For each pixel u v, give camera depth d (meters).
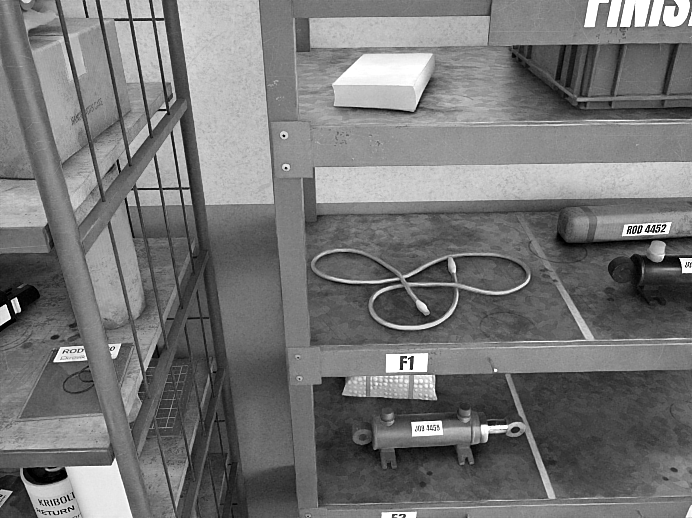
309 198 1.203
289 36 0.662
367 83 0.764
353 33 1.094
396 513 1.067
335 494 1.088
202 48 1.101
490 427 1.154
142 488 0.785
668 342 0.893
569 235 1.131
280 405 1.541
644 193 1.267
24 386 0.836
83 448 0.741
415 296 0.981
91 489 0.809
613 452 1.166
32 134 0.539
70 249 0.599
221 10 1.069
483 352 0.890
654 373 1.357
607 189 1.261
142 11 1.067
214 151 1.199
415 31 1.095
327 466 1.141
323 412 1.261
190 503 1.058
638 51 0.734
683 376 1.348
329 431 1.216
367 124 0.723
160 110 1.078
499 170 1.234
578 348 0.890
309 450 0.983
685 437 1.197
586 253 1.115
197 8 1.067
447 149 0.731
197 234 1.200
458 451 1.160
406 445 1.138
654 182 1.255
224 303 1.381
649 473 1.123
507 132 0.723
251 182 1.234
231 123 1.172
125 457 0.745
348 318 0.949
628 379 1.341
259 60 1.114
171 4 0.985
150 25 1.079
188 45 1.098
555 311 0.962
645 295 0.985
